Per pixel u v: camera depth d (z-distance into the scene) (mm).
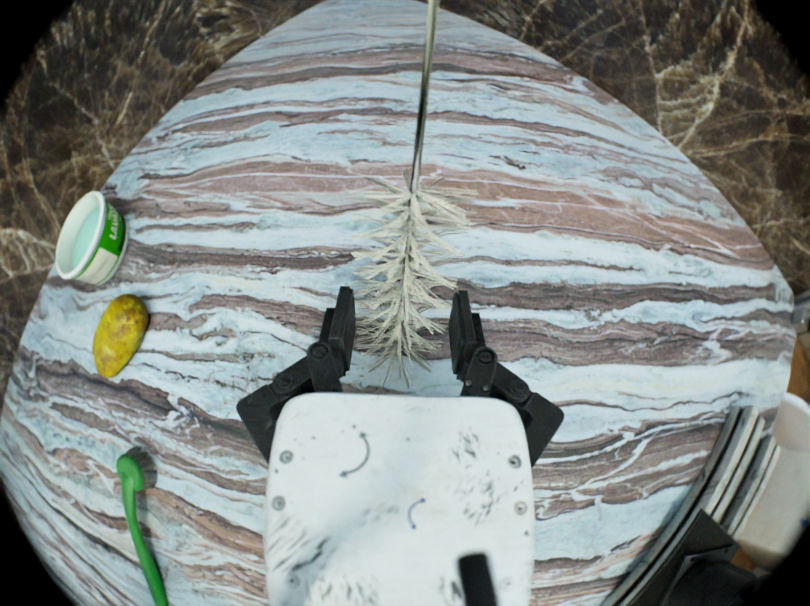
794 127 149
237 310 297
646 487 242
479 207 315
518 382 148
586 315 287
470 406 127
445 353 283
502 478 104
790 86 120
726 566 145
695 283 290
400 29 395
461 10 394
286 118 353
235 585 226
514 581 76
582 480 250
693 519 192
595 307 288
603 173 324
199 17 294
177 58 321
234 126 356
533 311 289
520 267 299
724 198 318
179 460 260
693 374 267
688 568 168
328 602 68
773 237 273
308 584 73
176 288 304
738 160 260
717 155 285
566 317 287
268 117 356
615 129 342
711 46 180
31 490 227
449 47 380
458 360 169
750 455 200
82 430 264
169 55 306
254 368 283
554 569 228
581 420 264
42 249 290
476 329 174
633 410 263
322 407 123
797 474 540
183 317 296
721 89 212
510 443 115
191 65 352
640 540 226
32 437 254
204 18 302
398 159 331
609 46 293
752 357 265
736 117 221
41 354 289
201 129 360
